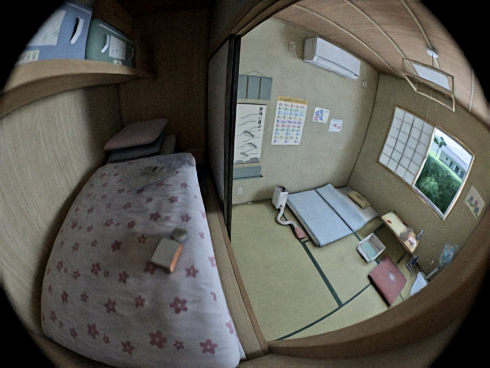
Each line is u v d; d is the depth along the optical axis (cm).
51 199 38.0
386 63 110.6
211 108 120.0
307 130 204.3
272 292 139.6
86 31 14.2
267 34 115.9
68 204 52.0
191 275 34.6
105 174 68.3
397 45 55.3
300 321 112.1
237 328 53.5
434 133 106.5
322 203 247.6
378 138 215.9
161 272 33.9
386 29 43.4
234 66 61.0
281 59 137.7
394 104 162.8
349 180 303.0
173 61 112.4
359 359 8.3
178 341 20.9
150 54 99.4
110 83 87.2
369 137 235.1
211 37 94.4
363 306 112.7
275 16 98.5
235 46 55.1
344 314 110.6
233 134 82.3
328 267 161.6
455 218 75.5
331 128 212.9
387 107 178.4
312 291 138.4
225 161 89.5
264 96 161.1
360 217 210.8
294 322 111.8
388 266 142.9
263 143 197.4
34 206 25.2
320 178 271.7
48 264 22.0
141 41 69.7
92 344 11.7
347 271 154.3
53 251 26.7
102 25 20.5
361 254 172.2
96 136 83.7
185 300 29.1
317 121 199.3
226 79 63.9
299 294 136.7
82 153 67.4
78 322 14.2
